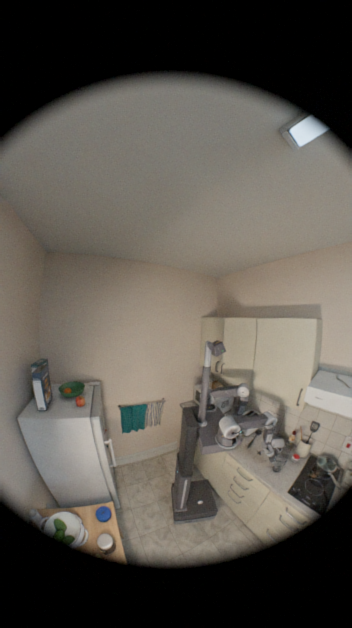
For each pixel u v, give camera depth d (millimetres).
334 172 229
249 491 652
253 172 391
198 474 1288
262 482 582
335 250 681
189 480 726
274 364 955
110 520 409
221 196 571
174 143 317
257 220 703
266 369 1015
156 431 1640
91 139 265
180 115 212
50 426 625
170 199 627
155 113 205
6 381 556
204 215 743
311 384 617
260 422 650
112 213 723
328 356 758
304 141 166
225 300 1895
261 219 685
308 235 693
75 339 1252
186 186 532
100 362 1361
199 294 1895
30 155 237
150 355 1603
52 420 635
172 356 1728
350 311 622
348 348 623
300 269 981
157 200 636
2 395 493
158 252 1310
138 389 1540
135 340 1526
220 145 306
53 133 196
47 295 1121
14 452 428
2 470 278
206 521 673
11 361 638
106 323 1390
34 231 741
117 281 1430
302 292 981
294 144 190
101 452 759
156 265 1619
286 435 929
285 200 487
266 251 1067
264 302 1353
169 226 884
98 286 1345
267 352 1024
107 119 206
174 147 334
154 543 465
